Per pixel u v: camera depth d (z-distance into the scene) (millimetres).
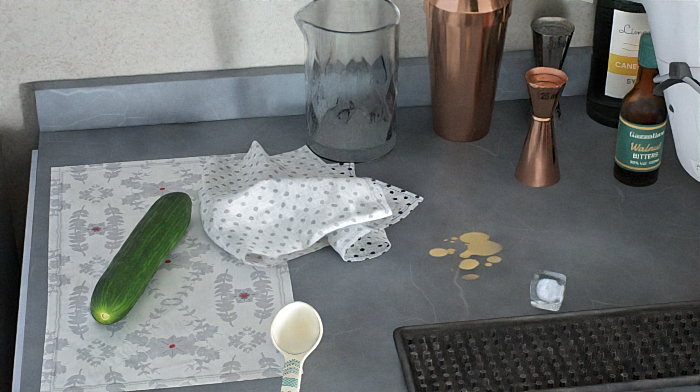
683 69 920
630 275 1241
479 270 1247
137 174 1379
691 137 952
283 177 1358
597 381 1111
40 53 1424
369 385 1115
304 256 1264
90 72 1444
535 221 1313
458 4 1341
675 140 978
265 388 1111
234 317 1187
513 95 1508
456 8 1341
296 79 1458
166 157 1408
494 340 1151
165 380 1118
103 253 1265
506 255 1266
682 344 1145
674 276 1240
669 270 1248
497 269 1248
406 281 1232
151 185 1362
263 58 1464
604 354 1142
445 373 1113
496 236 1292
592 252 1271
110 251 1268
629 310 1186
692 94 931
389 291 1220
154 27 1427
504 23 1369
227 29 1441
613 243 1283
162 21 1425
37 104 1430
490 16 1346
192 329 1173
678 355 1135
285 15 1442
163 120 1461
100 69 1444
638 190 1359
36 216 1317
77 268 1246
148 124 1461
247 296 1212
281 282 1229
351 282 1231
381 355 1146
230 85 1451
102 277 1171
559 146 1429
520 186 1365
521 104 1503
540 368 1127
